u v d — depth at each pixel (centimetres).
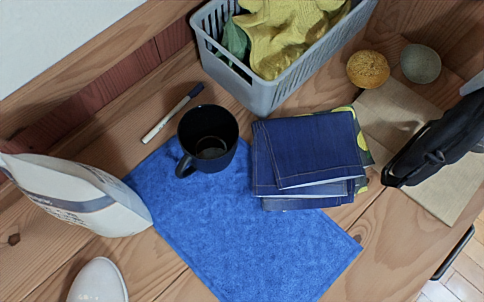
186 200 57.1
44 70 46.2
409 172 52.7
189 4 55.0
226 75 59.2
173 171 58.8
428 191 58.2
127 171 59.1
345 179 57.2
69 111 53.5
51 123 52.5
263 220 56.1
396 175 56.2
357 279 53.5
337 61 67.8
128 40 50.8
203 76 66.1
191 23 54.3
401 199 58.1
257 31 58.6
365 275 53.7
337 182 57.0
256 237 55.1
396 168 55.3
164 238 54.8
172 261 54.0
